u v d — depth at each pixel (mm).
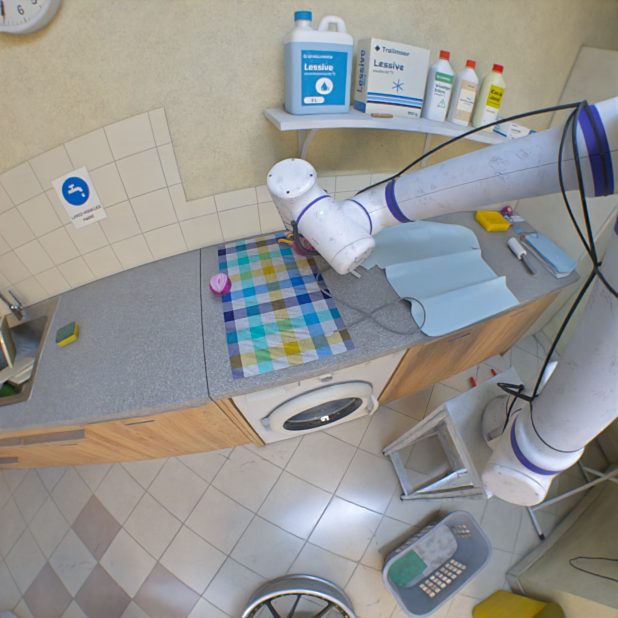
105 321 760
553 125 838
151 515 1043
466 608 722
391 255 954
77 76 371
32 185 508
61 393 580
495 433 605
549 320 1643
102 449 878
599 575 408
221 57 493
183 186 777
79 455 891
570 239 993
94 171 592
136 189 707
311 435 1416
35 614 524
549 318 1588
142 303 810
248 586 861
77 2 247
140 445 922
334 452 1354
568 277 954
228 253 958
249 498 1178
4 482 923
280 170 476
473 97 609
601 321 185
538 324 1549
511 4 423
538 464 306
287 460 1323
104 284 873
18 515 826
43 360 643
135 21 335
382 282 873
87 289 858
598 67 504
